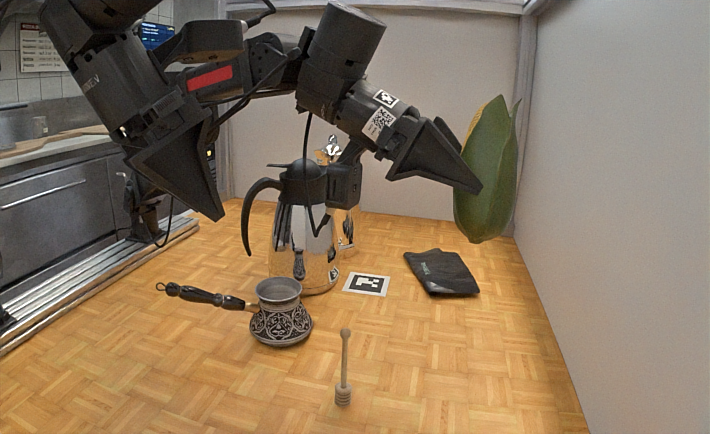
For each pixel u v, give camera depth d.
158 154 0.241
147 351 0.488
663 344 0.274
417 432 0.392
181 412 0.394
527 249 0.822
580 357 0.451
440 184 1.062
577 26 0.557
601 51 0.462
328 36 0.334
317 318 0.604
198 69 0.485
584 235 0.503
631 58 0.373
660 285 0.296
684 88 0.270
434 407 0.429
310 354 0.518
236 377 0.462
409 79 0.989
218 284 0.686
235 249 0.838
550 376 0.475
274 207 1.137
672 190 0.291
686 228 0.265
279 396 0.437
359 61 0.349
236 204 1.150
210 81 0.474
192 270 0.731
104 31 0.209
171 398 0.412
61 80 1.834
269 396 0.435
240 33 0.277
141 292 0.635
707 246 0.234
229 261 0.780
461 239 0.956
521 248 0.879
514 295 0.691
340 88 0.351
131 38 0.231
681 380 0.237
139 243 0.763
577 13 0.553
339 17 0.322
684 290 0.257
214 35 0.264
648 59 0.334
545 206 0.717
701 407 0.204
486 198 0.336
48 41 1.667
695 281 0.244
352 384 0.465
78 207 1.241
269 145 1.137
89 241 1.313
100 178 1.335
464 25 0.911
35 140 1.213
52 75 1.763
